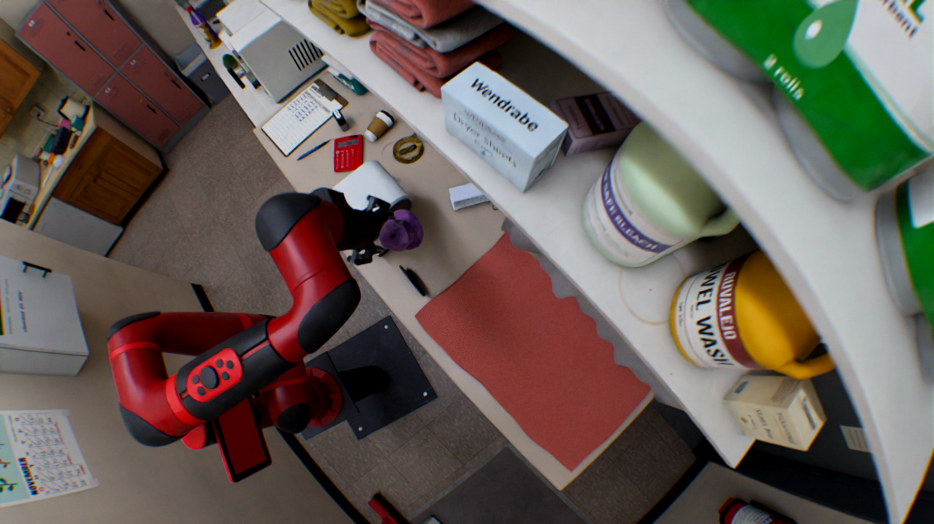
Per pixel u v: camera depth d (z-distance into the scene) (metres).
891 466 0.092
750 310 0.285
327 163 1.137
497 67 0.574
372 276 1.034
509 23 0.617
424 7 0.377
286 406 0.733
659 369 0.449
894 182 0.148
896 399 0.107
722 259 0.479
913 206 0.097
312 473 1.636
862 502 0.414
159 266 2.093
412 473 1.703
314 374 1.102
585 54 0.186
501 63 0.572
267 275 2.016
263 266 2.031
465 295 1.001
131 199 2.071
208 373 0.373
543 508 1.608
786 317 0.248
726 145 0.162
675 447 1.624
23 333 0.486
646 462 1.622
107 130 1.550
